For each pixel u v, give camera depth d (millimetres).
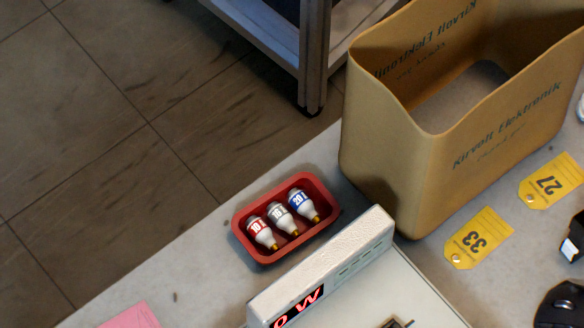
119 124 2803
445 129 1773
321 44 2608
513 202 1728
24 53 2875
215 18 2916
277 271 1684
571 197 1732
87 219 2709
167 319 1656
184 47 2884
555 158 1754
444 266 1689
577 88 1801
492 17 1745
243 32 2757
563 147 1763
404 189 1605
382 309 1589
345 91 1587
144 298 1668
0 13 2917
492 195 1732
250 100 2830
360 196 1730
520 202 1728
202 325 1653
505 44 1777
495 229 1710
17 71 2855
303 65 2662
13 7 2924
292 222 1691
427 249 1699
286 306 1524
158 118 2809
